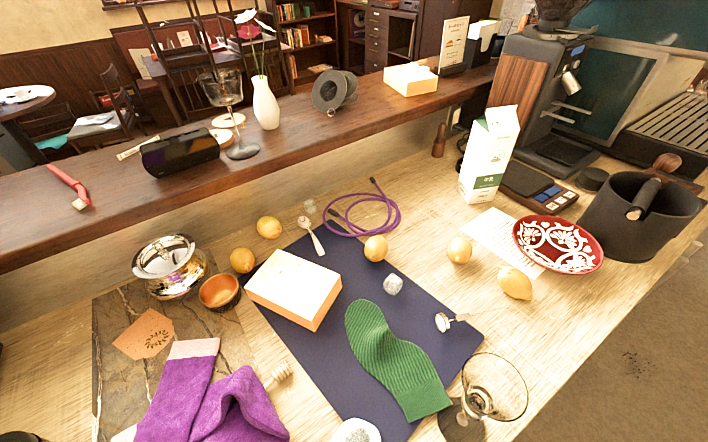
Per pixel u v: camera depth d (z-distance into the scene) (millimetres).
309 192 774
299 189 749
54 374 486
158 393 449
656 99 824
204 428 395
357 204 762
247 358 489
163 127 3194
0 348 506
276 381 449
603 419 1118
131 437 409
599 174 731
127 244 583
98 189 591
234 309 556
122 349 509
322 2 3753
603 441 1070
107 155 691
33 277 523
